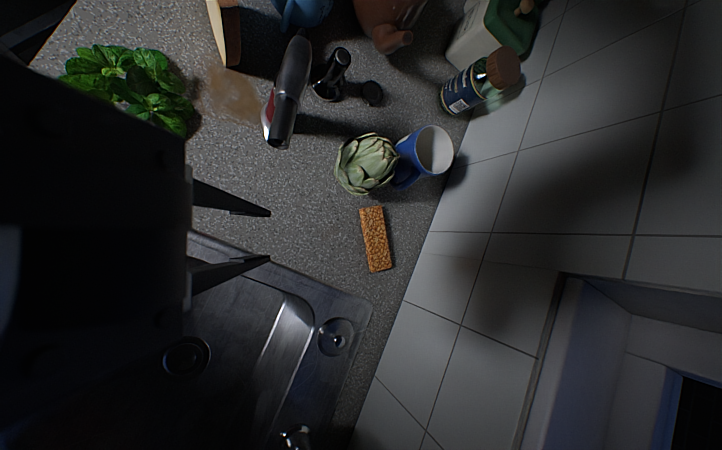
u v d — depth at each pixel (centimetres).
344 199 44.0
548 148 36.6
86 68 27.0
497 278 34.6
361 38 45.0
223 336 52.0
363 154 32.9
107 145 6.3
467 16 50.1
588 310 27.5
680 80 26.9
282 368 44.6
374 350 46.6
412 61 49.5
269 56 38.8
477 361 32.0
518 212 36.2
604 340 28.9
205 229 35.6
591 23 39.6
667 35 29.8
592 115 33.2
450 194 50.5
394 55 47.8
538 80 43.8
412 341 42.4
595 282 27.0
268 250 39.0
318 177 42.1
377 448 39.1
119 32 31.6
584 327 27.2
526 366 27.4
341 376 43.7
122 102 31.8
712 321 24.2
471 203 44.6
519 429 26.1
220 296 51.7
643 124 28.0
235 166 37.0
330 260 43.1
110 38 31.3
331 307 43.0
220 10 26.4
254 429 43.3
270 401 43.0
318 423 42.2
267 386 46.4
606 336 29.1
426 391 36.2
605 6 38.8
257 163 38.3
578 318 26.7
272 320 55.9
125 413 45.7
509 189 39.2
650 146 26.6
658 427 27.3
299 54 25.8
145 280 5.8
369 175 34.7
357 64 44.8
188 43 34.6
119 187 5.2
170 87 32.0
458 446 29.7
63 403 42.4
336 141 43.3
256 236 38.3
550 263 29.8
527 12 43.5
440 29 52.3
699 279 20.2
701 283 20.1
